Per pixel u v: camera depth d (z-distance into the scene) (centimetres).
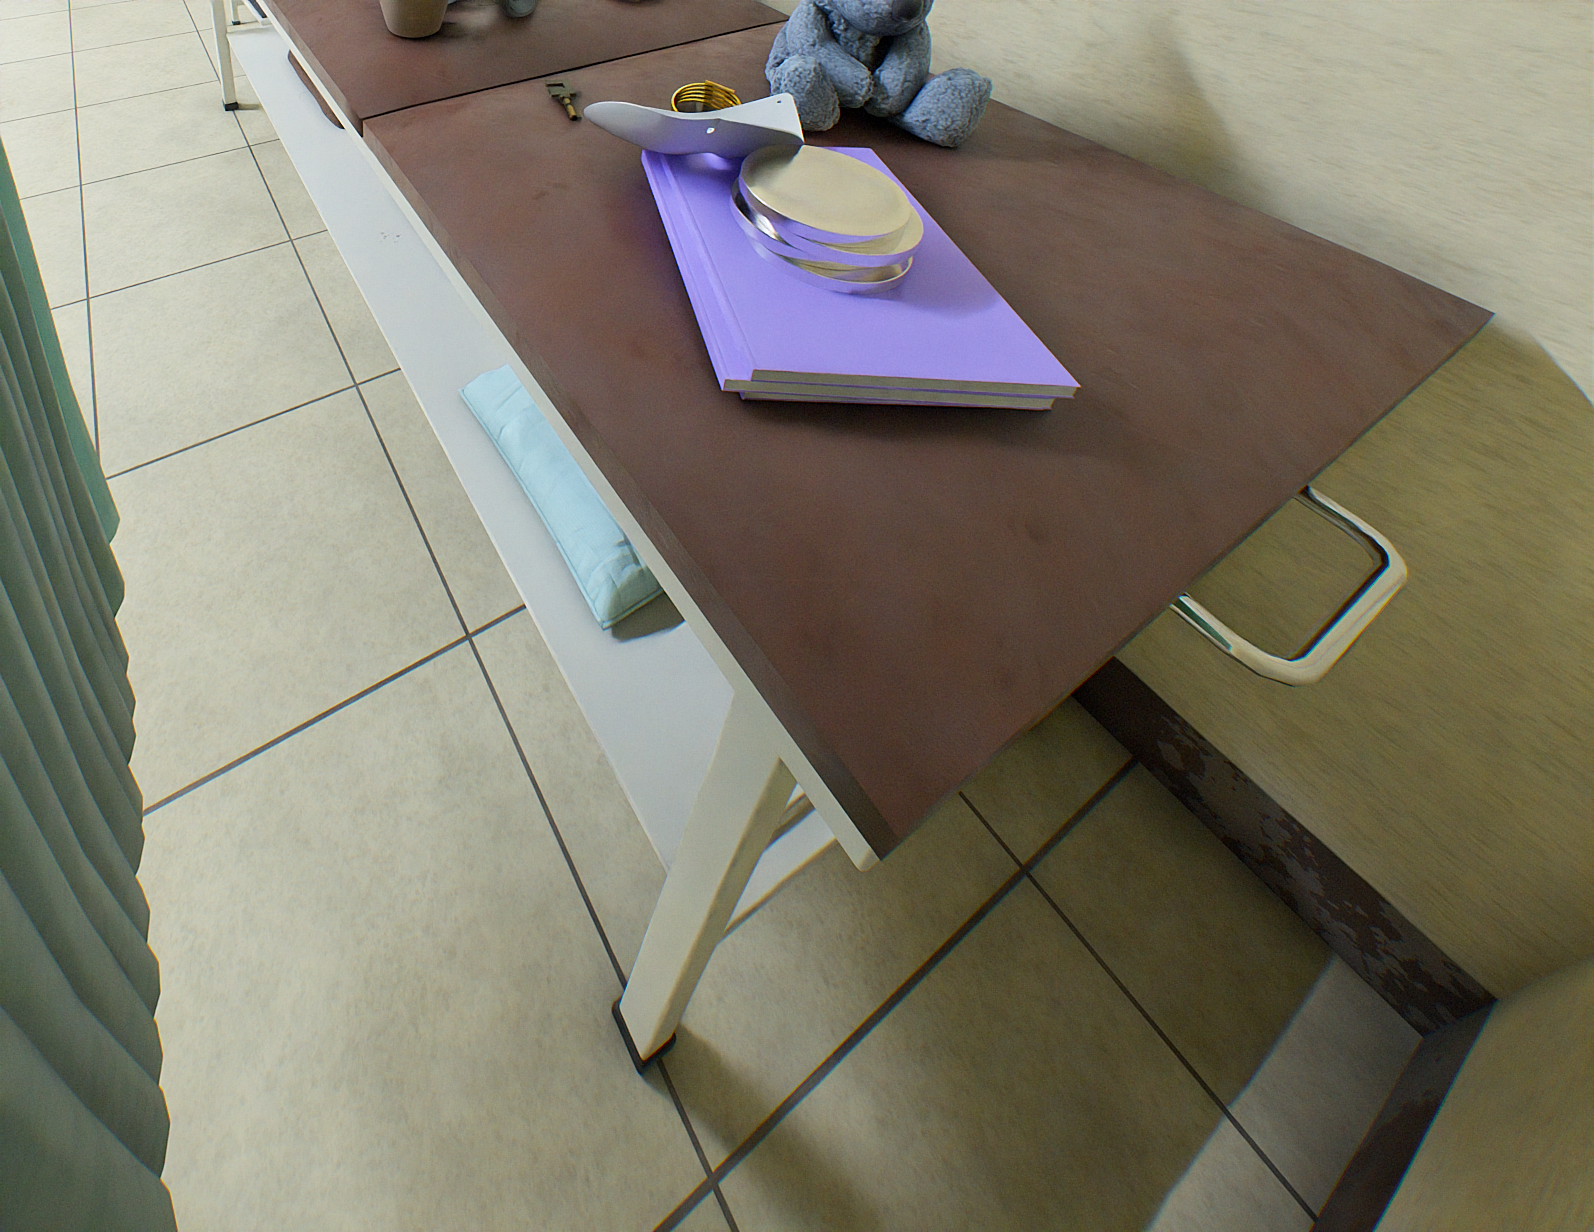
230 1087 60.0
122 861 43.5
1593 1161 39.8
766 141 52.2
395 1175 56.4
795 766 34.9
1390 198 55.0
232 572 95.5
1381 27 53.8
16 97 210.7
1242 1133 57.9
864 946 66.7
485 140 65.6
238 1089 60.0
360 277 111.4
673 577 41.4
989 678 31.0
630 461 40.4
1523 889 55.4
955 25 81.1
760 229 47.1
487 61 82.7
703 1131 58.1
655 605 70.9
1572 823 52.7
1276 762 67.5
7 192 50.5
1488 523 53.6
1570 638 51.3
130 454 110.6
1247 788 69.9
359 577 94.9
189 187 171.3
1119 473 37.9
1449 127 51.9
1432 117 52.5
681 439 40.3
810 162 50.4
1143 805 75.0
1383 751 60.9
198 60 231.8
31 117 200.5
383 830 73.7
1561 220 48.4
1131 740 78.4
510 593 93.1
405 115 71.9
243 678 85.2
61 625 40.7
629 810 74.9
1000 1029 62.5
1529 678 53.2
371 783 76.9
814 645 32.0
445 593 93.2
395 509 102.9
